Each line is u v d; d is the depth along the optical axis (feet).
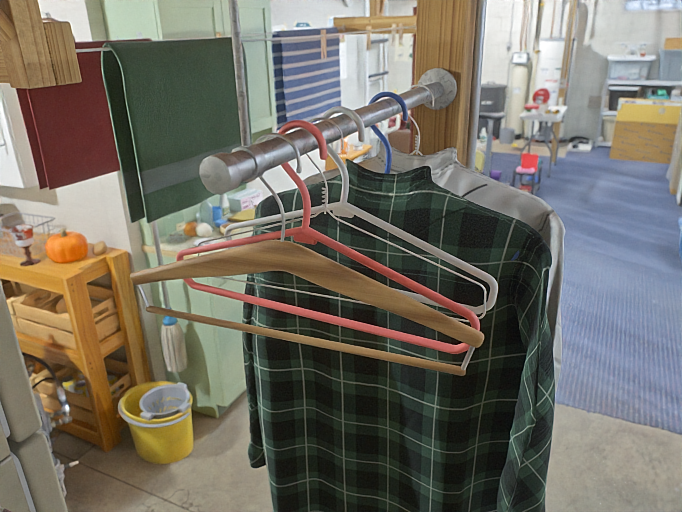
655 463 8.065
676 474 7.865
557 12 26.821
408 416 3.079
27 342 8.370
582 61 27.114
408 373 2.972
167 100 3.687
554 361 2.875
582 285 13.339
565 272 14.027
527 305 2.669
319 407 3.355
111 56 3.387
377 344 3.013
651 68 25.979
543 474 2.925
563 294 12.935
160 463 8.276
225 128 4.291
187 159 3.944
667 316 11.898
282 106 7.336
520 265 2.615
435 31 3.170
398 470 3.283
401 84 31.461
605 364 10.332
